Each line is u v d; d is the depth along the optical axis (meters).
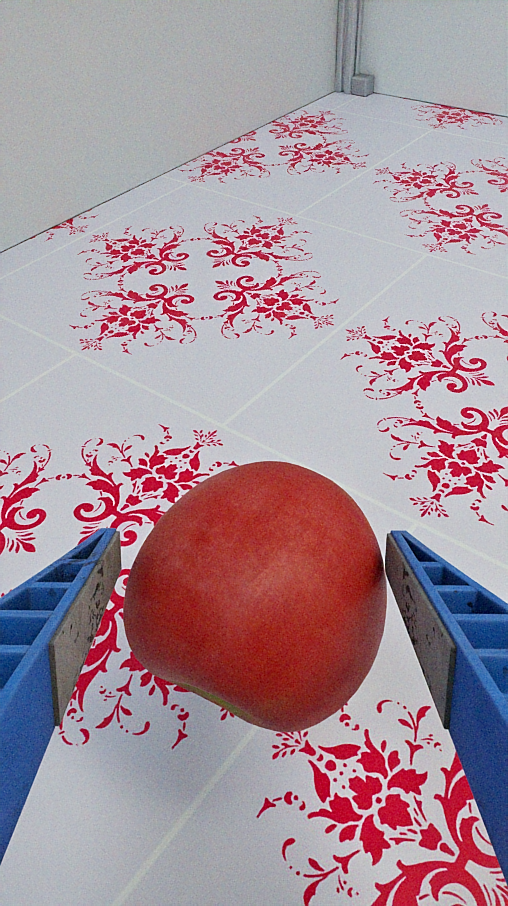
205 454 0.356
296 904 0.210
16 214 0.523
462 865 0.216
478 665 0.112
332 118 0.719
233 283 0.481
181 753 0.245
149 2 0.541
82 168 0.554
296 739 0.247
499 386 0.389
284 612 0.155
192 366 0.412
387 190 0.585
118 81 0.548
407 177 0.603
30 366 0.417
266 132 0.696
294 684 0.157
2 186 0.505
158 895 0.213
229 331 0.438
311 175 0.613
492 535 0.311
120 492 0.338
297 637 0.155
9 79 0.476
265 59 0.672
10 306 0.468
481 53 0.686
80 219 0.563
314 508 0.168
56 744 0.249
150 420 0.377
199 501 0.174
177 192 0.596
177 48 0.581
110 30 0.524
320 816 0.228
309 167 0.626
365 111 0.732
